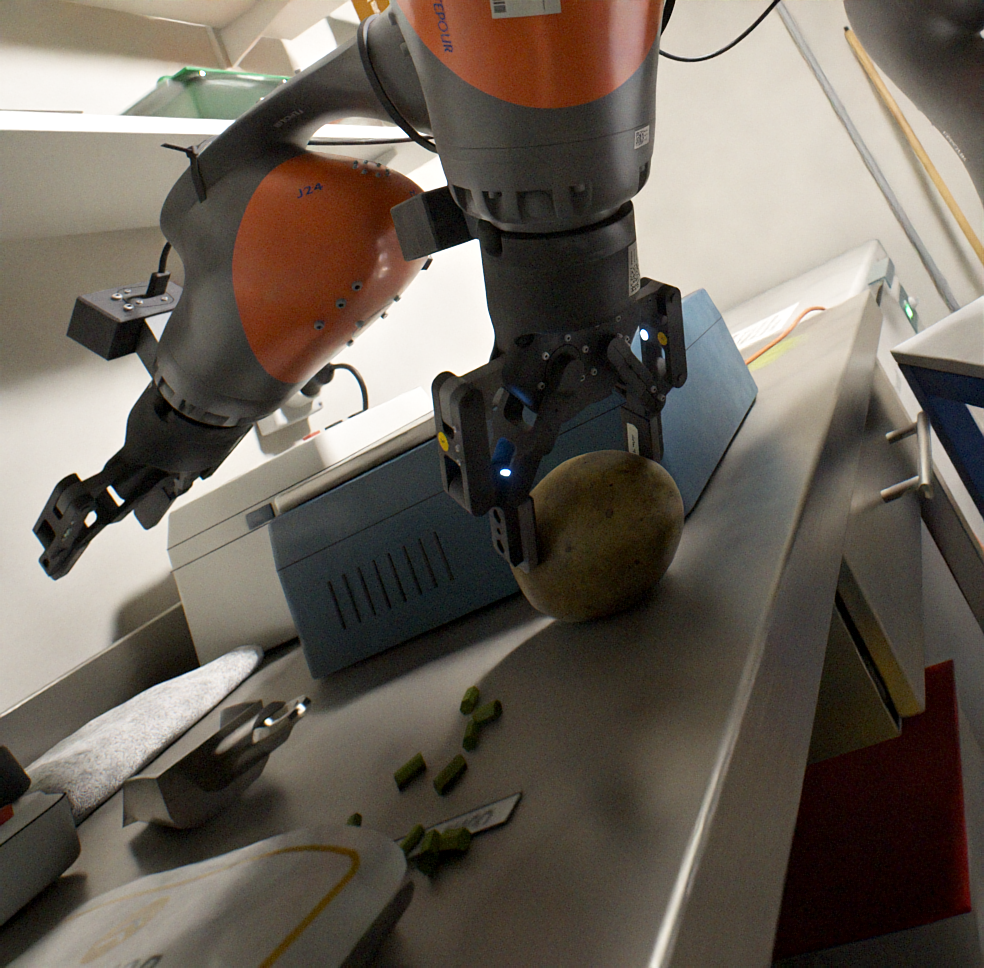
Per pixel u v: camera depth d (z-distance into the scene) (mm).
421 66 312
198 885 225
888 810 674
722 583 333
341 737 381
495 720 314
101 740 494
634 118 322
